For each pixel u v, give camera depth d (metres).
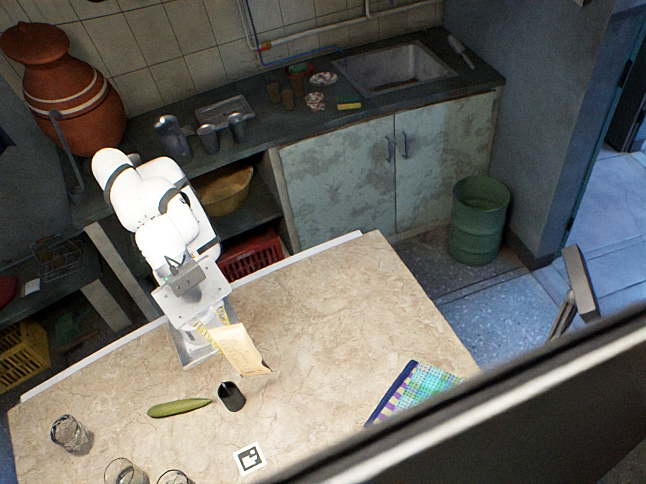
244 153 1.592
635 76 2.414
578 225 2.552
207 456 1.149
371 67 1.878
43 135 1.611
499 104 1.892
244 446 1.157
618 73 1.433
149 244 0.779
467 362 1.231
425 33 1.883
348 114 1.649
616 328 0.281
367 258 1.353
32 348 2.111
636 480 2.033
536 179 1.967
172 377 1.226
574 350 0.271
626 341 0.273
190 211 0.801
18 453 1.158
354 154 1.828
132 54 1.529
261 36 1.661
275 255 2.255
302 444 1.158
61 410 1.201
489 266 2.427
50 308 2.278
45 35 1.245
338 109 1.659
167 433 1.171
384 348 1.246
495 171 2.213
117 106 1.394
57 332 2.338
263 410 1.189
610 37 1.301
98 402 1.206
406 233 2.461
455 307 2.334
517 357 0.268
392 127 1.778
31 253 1.965
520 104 1.775
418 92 1.705
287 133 1.611
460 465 0.314
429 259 2.442
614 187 2.688
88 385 1.225
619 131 2.715
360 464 0.247
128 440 1.166
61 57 1.246
